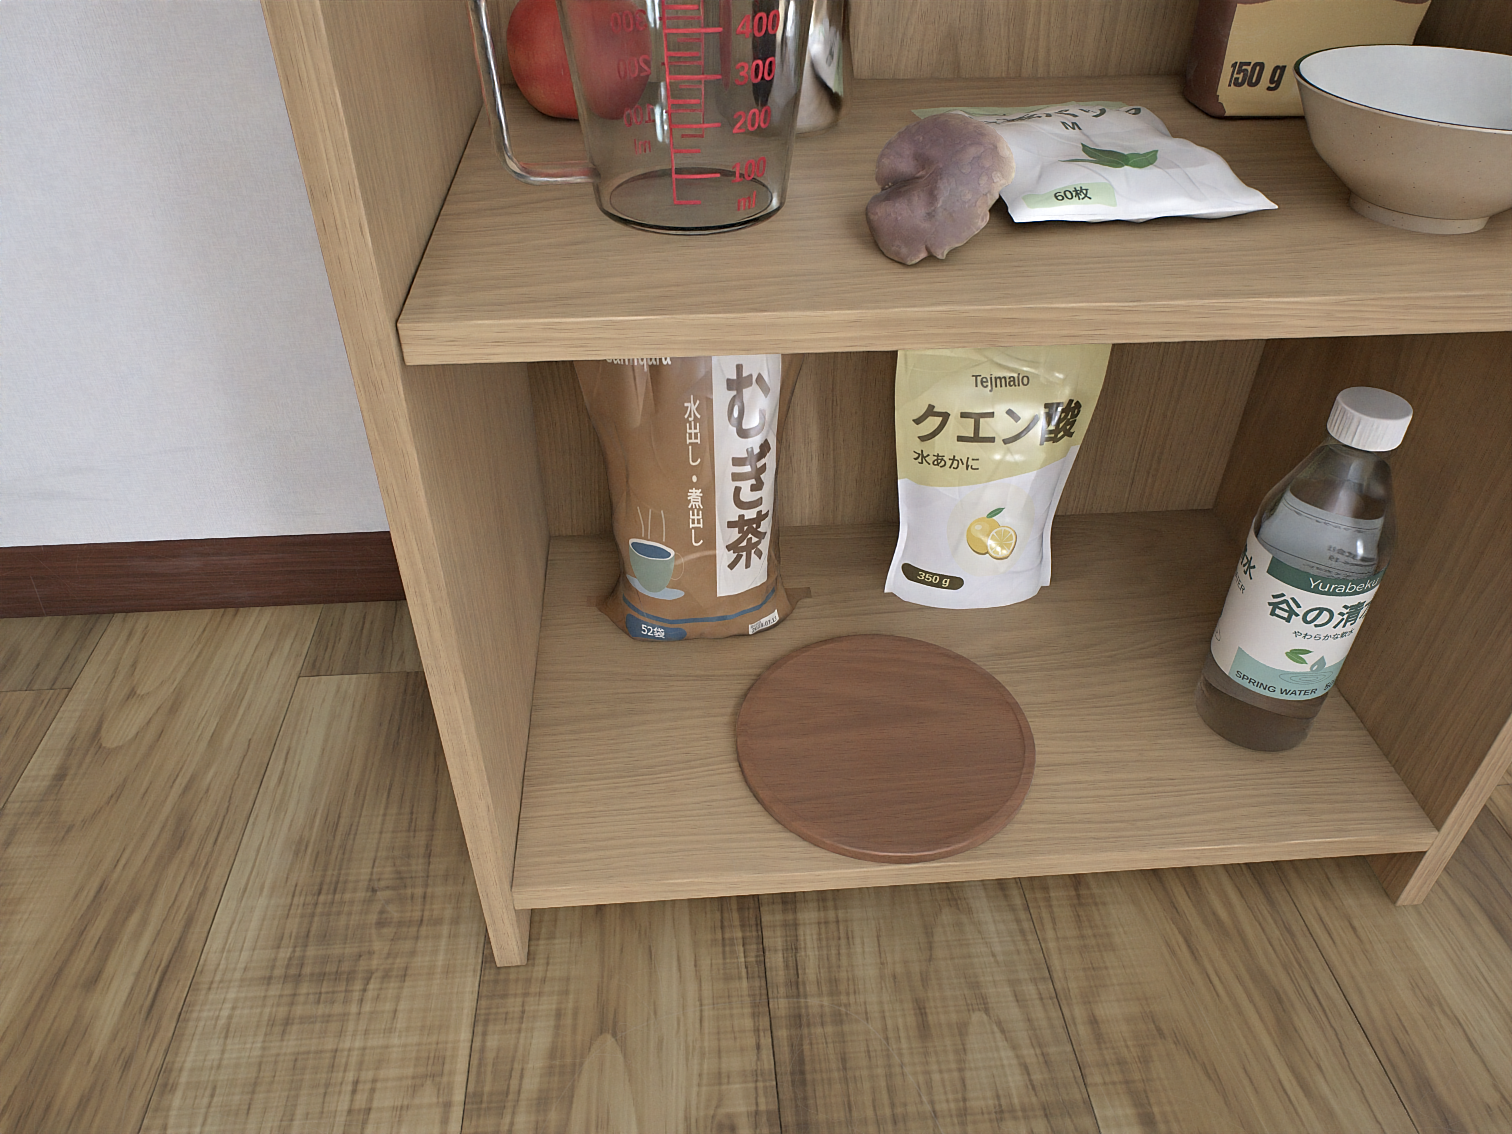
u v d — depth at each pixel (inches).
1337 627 22.33
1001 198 18.36
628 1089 21.33
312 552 31.48
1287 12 20.50
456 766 19.47
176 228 25.82
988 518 26.78
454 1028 22.28
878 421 29.56
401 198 15.30
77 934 23.90
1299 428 27.62
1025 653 27.34
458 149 19.73
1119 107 20.90
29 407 28.31
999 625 28.16
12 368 27.62
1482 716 21.70
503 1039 22.10
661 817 23.26
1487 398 21.19
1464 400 21.81
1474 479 21.63
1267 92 21.45
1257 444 29.65
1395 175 16.34
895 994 22.93
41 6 22.81
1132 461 31.05
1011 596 28.64
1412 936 24.10
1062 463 26.62
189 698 29.53
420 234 16.38
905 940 23.93
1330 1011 22.70
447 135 18.78
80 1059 21.72
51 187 25.03
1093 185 16.94
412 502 16.00
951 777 23.81
